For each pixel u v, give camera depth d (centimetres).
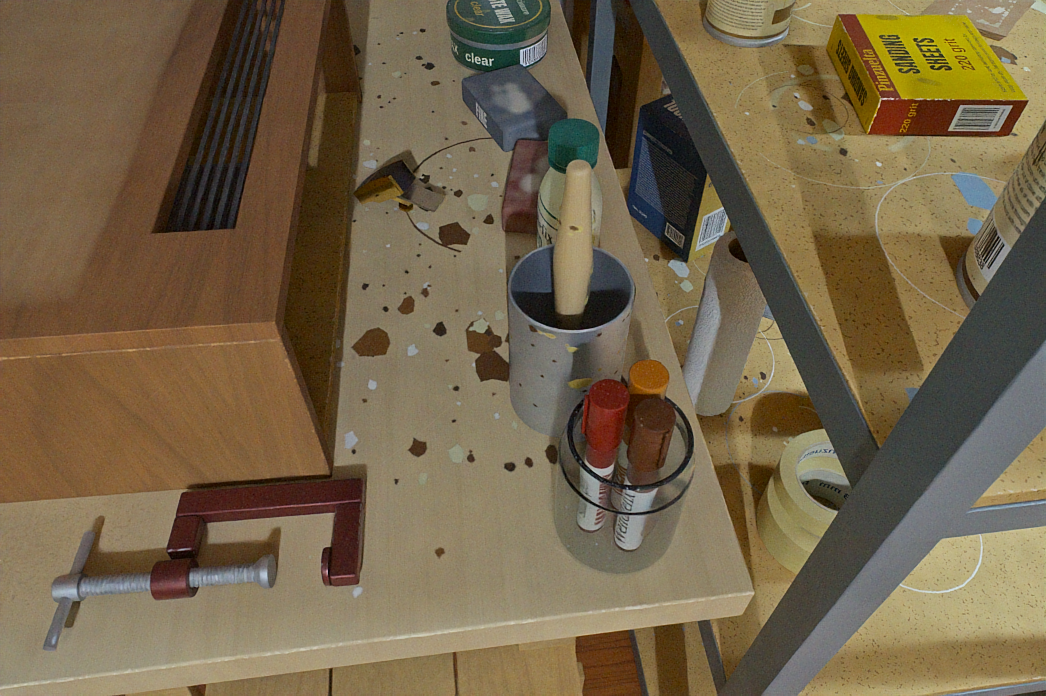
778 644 54.2
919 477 35.1
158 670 41.8
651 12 71.1
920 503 35.9
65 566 45.3
